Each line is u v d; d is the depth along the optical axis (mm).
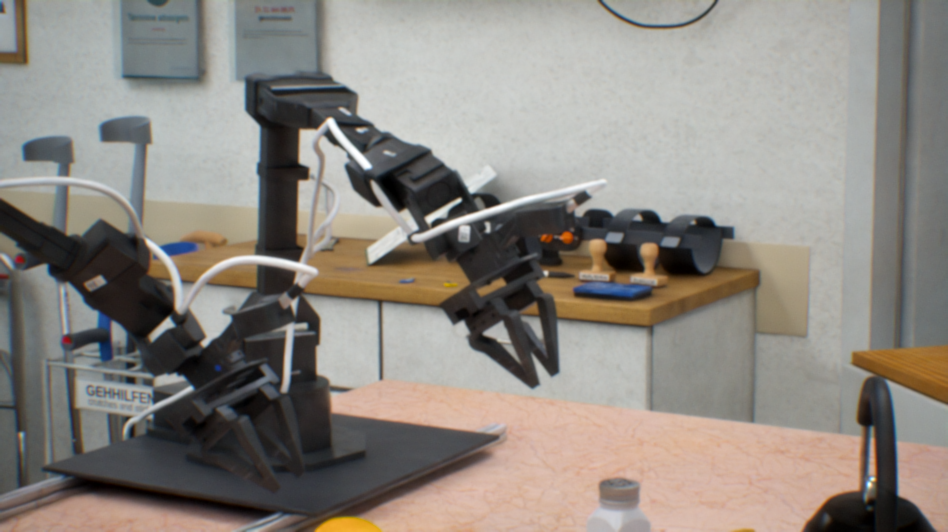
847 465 2169
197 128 4001
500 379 3153
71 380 3968
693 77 3394
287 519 1901
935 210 3523
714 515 1968
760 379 3411
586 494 2051
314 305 3331
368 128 1899
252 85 2001
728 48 3351
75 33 4139
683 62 3400
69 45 4153
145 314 1727
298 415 2085
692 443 2276
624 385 3033
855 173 3252
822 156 3289
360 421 2288
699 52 3381
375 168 1777
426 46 3676
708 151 3399
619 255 3330
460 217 1759
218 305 3444
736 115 3361
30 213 4280
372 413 2444
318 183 1975
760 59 3323
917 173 3414
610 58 3474
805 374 3364
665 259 3284
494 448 2257
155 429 2215
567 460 2198
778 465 2171
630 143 3478
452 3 3632
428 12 3663
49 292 4292
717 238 3359
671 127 3430
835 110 3265
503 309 1719
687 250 3249
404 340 3242
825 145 3283
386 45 3724
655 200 3468
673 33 3402
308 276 1682
